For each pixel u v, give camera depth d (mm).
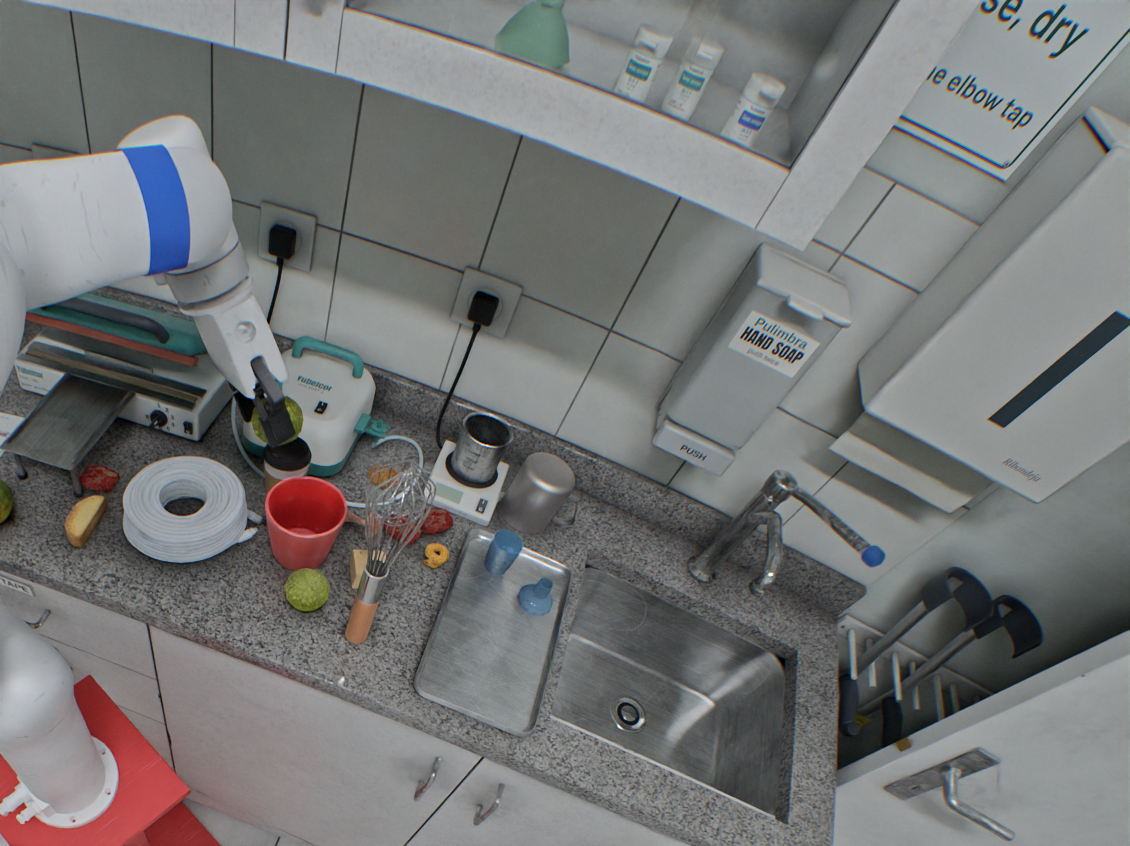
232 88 705
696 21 514
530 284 810
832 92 442
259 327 574
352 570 927
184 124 438
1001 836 783
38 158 846
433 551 963
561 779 872
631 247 721
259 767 1269
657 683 1185
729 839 870
